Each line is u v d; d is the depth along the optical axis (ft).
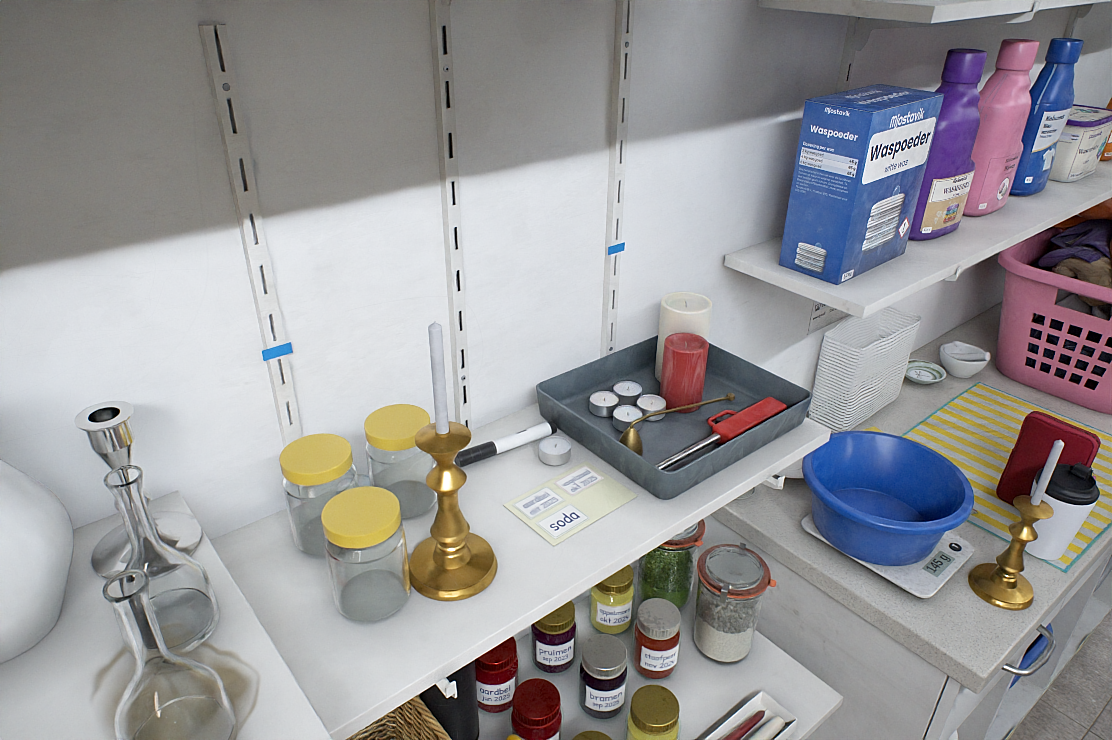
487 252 2.968
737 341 4.349
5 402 2.116
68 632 1.991
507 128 2.802
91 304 2.155
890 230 3.698
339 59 2.322
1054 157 4.754
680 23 3.133
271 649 1.951
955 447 4.885
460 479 2.322
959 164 3.908
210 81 2.116
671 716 3.277
